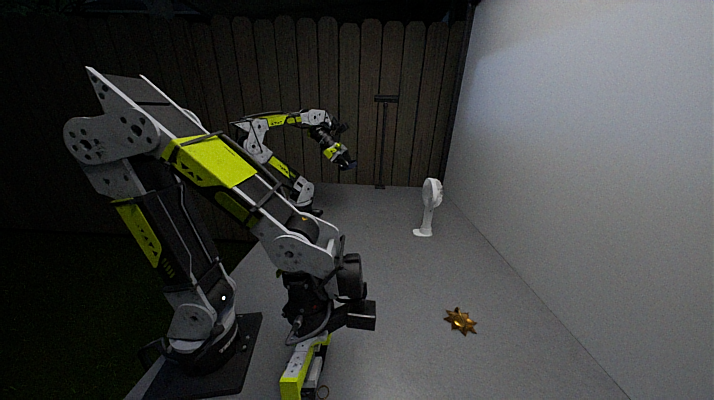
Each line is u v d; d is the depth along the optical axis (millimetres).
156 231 274
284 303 519
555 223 521
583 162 460
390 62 1508
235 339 420
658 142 342
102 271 1712
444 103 1586
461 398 356
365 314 317
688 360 300
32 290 1522
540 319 499
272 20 2916
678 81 323
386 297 545
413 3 2781
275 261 283
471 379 382
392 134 1684
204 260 337
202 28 1484
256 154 693
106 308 1406
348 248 732
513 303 539
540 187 571
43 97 1701
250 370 385
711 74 292
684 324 306
